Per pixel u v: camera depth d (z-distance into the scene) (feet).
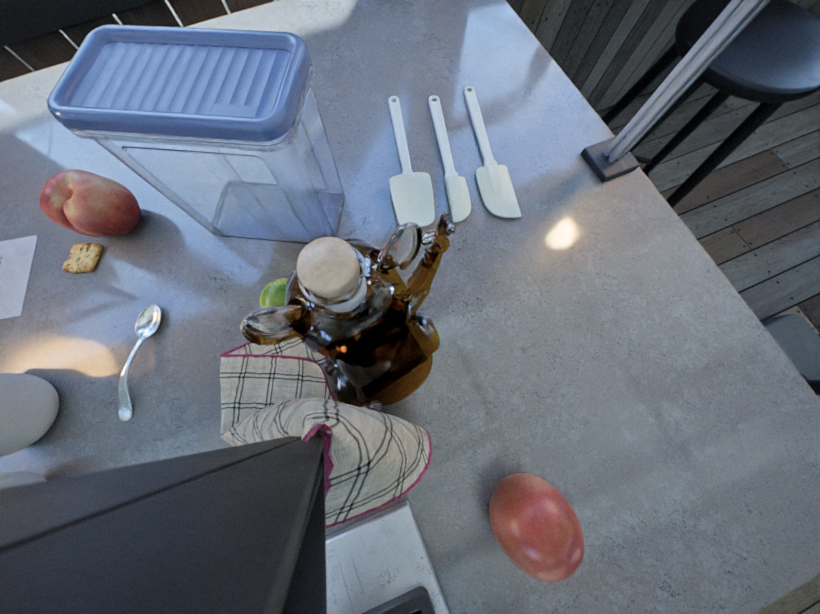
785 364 1.096
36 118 1.536
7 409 0.924
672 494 0.981
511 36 1.639
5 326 1.201
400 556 0.904
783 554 0.925
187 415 1.086
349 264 0.440
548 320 1.163
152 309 1.194
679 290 1.189
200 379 1.124
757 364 1.098
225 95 0.720
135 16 2.061
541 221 1.293
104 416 1.091
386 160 1.405
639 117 1.145
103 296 1.231
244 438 0.872
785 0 2.014
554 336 1.145
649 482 0.993
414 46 1.630
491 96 1.511
